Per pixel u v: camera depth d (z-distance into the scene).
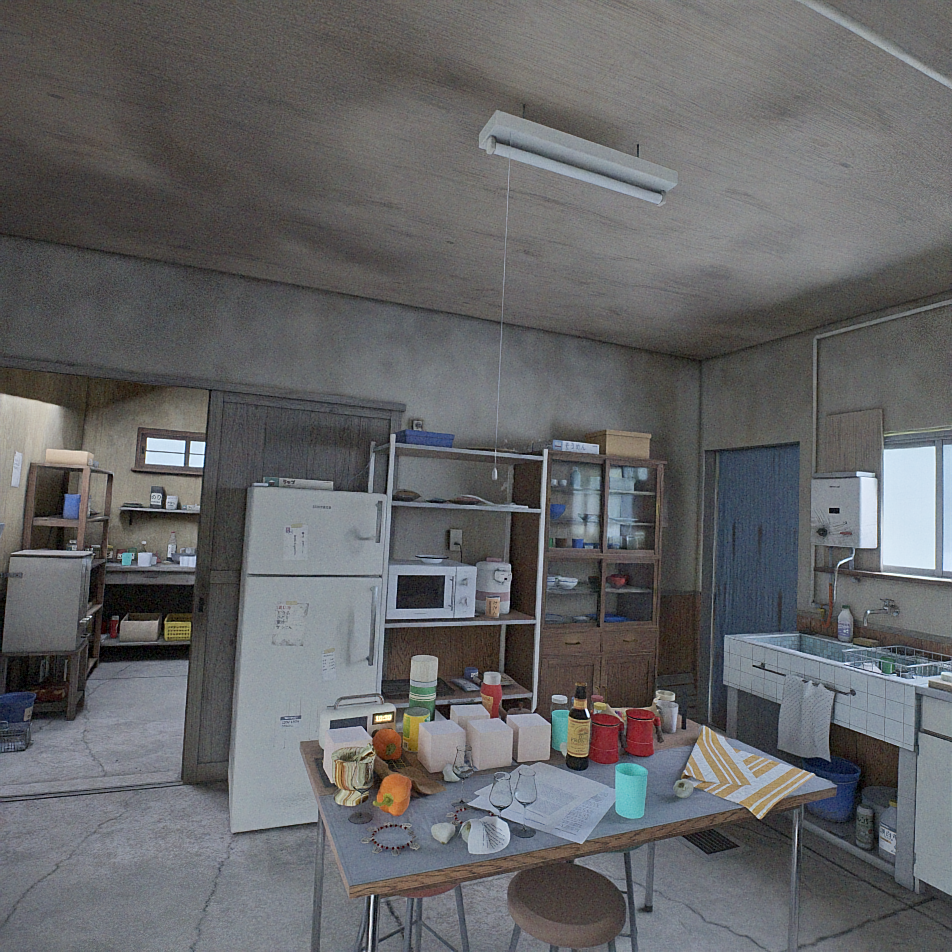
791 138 1.779
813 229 2.323
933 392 2.860
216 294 3.070
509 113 1.745
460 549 3.505
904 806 2.310
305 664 2.539
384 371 3.403
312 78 1.633
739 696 3.116
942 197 2.033
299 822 2.499
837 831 2.580
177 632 5.056
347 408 3.273
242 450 3.060
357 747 1.454
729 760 1.719
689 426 4.260
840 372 3.322
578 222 2.384
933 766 2.218
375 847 1.194
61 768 2.943
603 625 3.435
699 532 4.229
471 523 3.573
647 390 4.127
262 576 2.497
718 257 2.626
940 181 1.940
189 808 2.649
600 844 1.283
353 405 3.283
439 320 3.547
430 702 1.800
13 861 2.161
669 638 4.115
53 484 4.443
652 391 4.143
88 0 1.382
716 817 1.412
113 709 3.816
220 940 1.846
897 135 1.727
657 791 1.514
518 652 3.471
